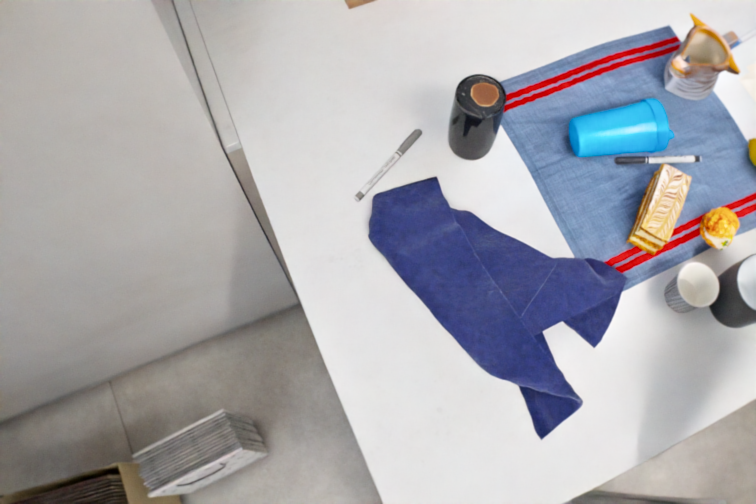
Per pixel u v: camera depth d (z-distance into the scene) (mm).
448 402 839
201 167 967
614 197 922
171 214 1060
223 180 1031
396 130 957
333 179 934
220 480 1681
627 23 1018
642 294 880
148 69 719
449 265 878
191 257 1248
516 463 815
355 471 1689
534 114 963
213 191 1050
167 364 1776
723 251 898
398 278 890
